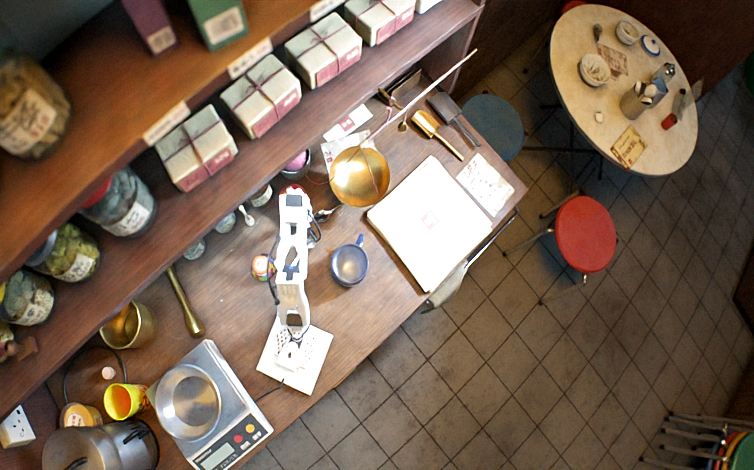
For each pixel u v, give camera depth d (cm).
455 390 171.1
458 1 80.8
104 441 68.9
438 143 112.5
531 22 205.4
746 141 206.3
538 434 162.7
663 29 170.8
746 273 170.8
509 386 170.4
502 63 222.6
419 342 178.2
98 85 43.2
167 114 41.6
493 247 190.4
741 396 150.7
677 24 161.4
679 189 196.8
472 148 111.9
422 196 105.7
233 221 103.4
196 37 44.6
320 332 96.3
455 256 100.7
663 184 198.0
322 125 72.1
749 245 184.0
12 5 37.1
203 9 37.9
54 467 62.8
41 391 89.9
